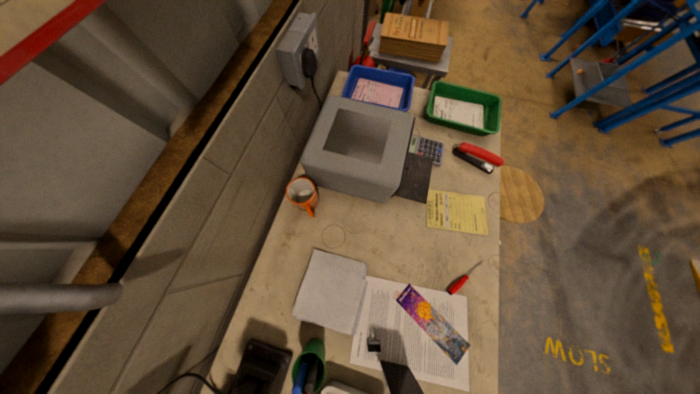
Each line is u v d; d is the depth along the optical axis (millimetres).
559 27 2265
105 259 222
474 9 2378
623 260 1357
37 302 151
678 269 1338
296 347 439
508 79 1965
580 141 1705
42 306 153
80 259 224
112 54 213
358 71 710
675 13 1437
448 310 465
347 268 490
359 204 559
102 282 214
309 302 458
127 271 220
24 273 196
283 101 448
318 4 483
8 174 158
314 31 417
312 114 660
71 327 199
